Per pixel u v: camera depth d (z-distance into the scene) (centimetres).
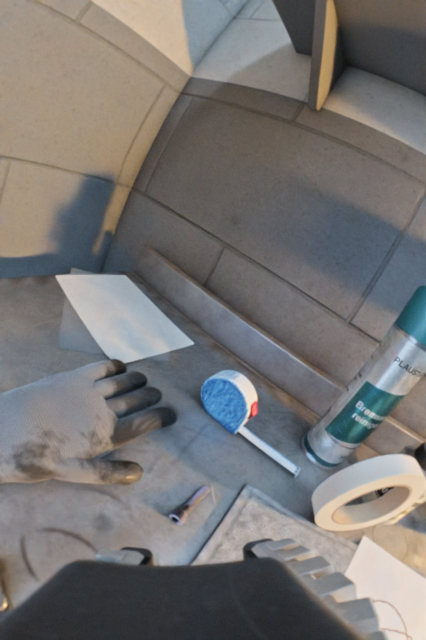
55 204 39.7
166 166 50.0
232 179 44.8
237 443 26.5
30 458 11.1
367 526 20.1
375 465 18.0
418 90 30.2
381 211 36.4
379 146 35.1
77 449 14.2
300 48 35.2
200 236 48.3
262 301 44.9
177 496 17.5
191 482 19.4
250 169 43.4
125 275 47.2
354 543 18.7
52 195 38.0
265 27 38.5
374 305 38.2
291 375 40.0
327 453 27.9
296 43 34.0
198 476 20.4
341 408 28.0
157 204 51.6
